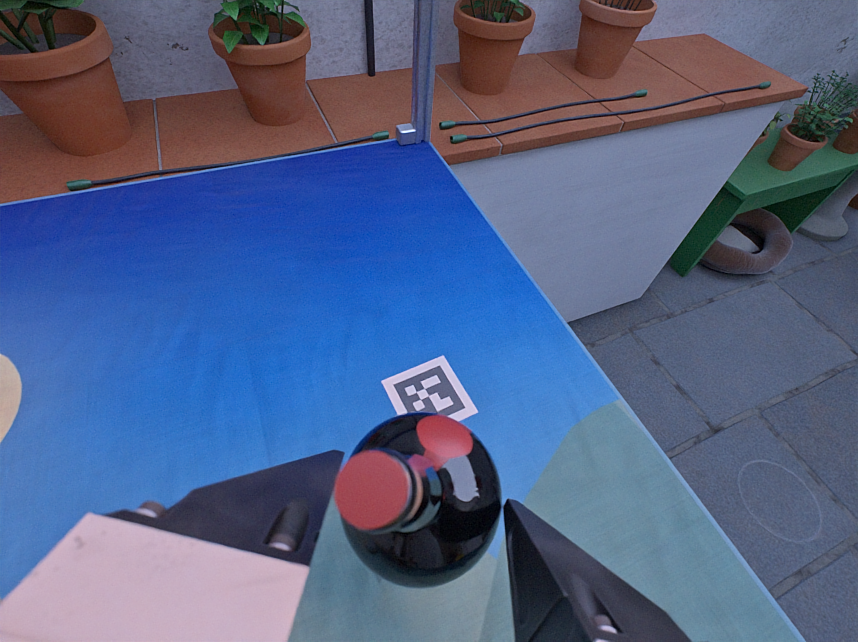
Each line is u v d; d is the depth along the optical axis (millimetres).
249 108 726
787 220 1822
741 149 1106
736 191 1376
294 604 74
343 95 819
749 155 1496
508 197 891
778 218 1783
